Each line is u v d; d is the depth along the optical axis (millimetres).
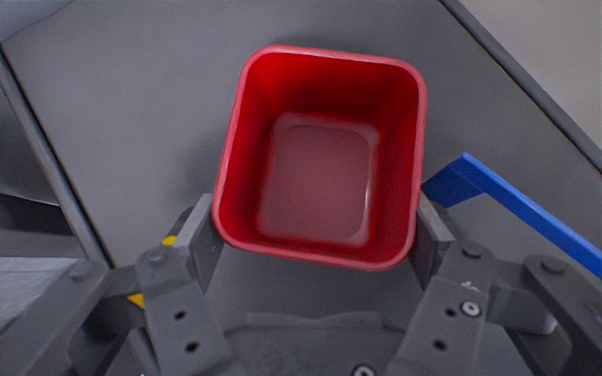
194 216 113
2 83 187
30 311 75
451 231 108
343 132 171
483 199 165
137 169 173
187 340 61
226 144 121
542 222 115
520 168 168
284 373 61
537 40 250
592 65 226
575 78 241
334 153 169
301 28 190
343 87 147
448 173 134
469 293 70
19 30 215
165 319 66
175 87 183
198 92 182
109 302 87
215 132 177
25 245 287
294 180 166
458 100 177
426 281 105
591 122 250
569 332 70
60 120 180
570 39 229
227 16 193
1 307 548
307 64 136
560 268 81
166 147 175
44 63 189
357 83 143
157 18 194
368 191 163
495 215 163
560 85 254
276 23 192
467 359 56
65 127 179
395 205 132
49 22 196
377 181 162
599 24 209
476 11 281
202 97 182
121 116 180
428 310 66
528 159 169
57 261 525
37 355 65
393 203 135
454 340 60
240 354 65
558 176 166
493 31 278
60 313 75
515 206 119
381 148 165
